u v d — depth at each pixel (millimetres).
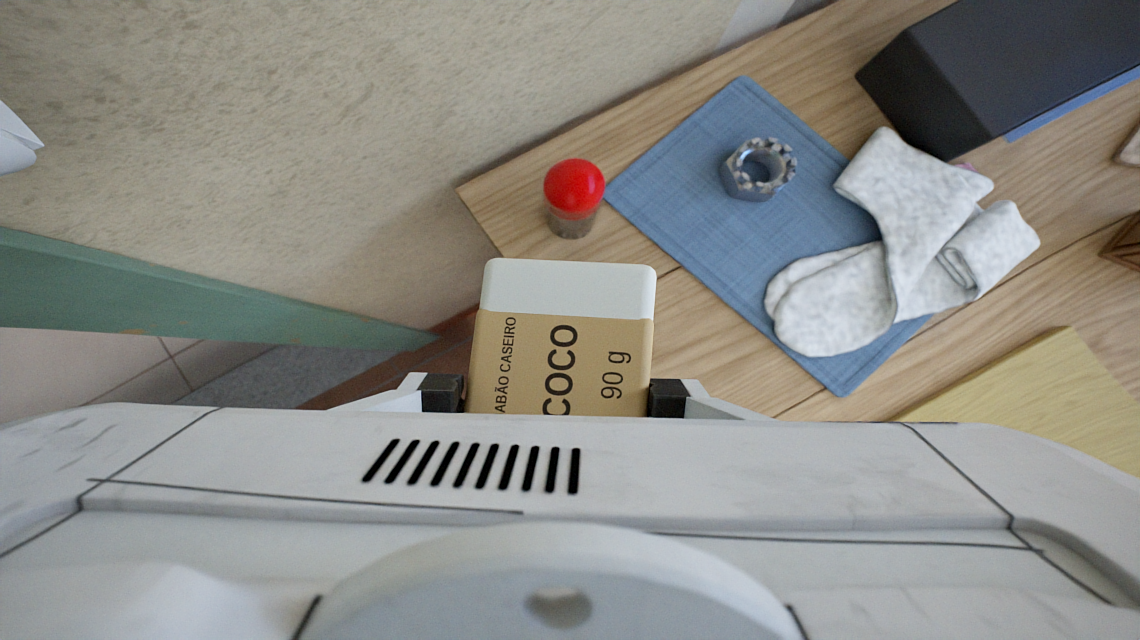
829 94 472
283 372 1281
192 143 257
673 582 56
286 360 1283
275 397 1277
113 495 84
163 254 340
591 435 109
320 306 608
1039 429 444
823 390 454
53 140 215
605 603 56
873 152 448
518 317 167
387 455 99
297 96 266
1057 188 471
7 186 227
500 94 369
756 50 473
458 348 1295
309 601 64
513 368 165
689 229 457
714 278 454
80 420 106
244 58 224
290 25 220
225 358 1280
